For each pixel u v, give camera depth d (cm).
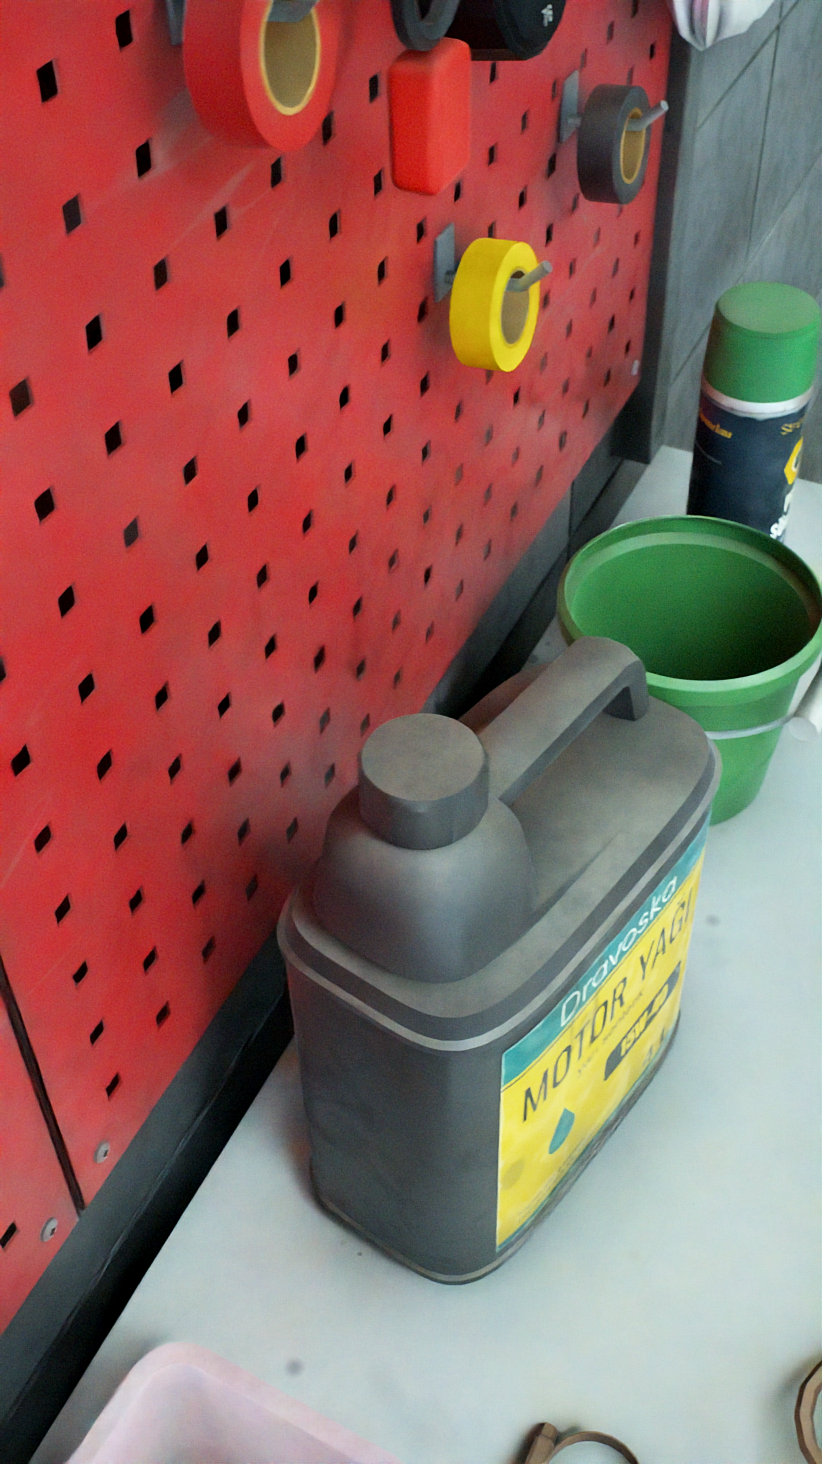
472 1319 69.3
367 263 63.8
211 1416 59.9
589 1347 68.3
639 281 101.0
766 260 144.9
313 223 58.6
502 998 56.5
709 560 89.5
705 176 116.2
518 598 104.2
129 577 54.0
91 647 53.1
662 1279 70.4
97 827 57.1
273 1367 68.0
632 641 93.0
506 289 70.0
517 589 103.4
